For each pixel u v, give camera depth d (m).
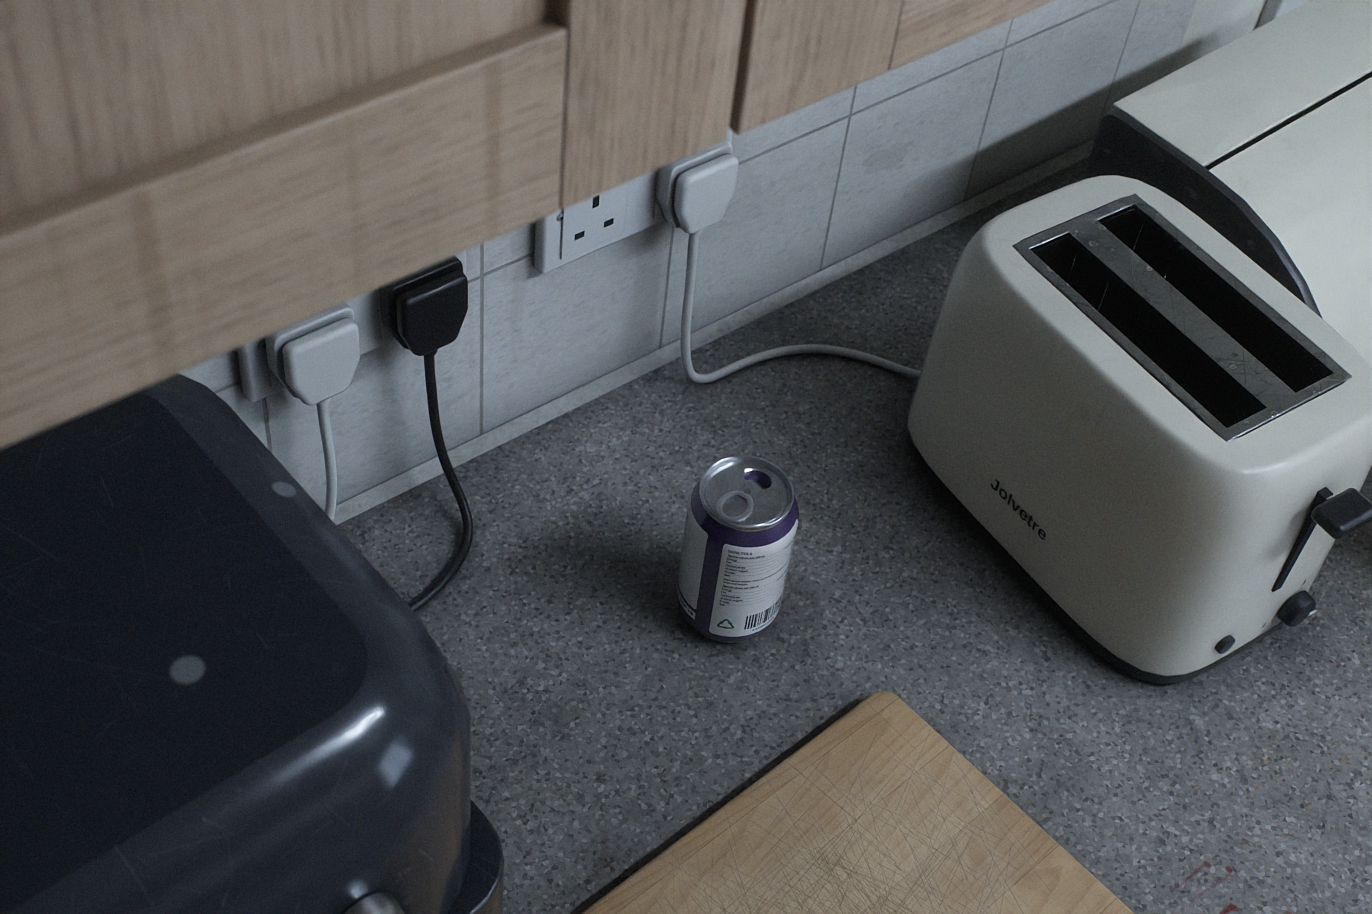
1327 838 1.036
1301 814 1.046
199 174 0.467
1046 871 0.988
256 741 0.663
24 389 0.478
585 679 1.066
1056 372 1.035
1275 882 1.014
